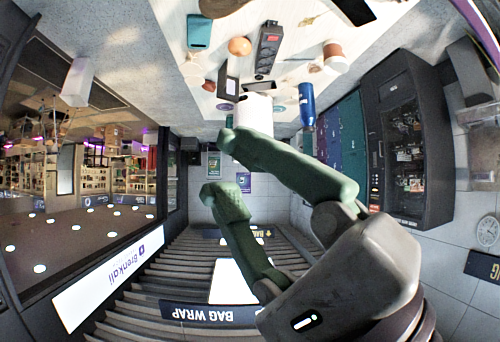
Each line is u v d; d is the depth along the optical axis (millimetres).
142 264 2772
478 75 586
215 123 4407
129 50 1402
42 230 2303
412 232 1781
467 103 818
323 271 55
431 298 1168
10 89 848
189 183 7135
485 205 757
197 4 301
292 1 297
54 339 456
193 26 363
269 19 366
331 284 52
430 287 1250
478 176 795
